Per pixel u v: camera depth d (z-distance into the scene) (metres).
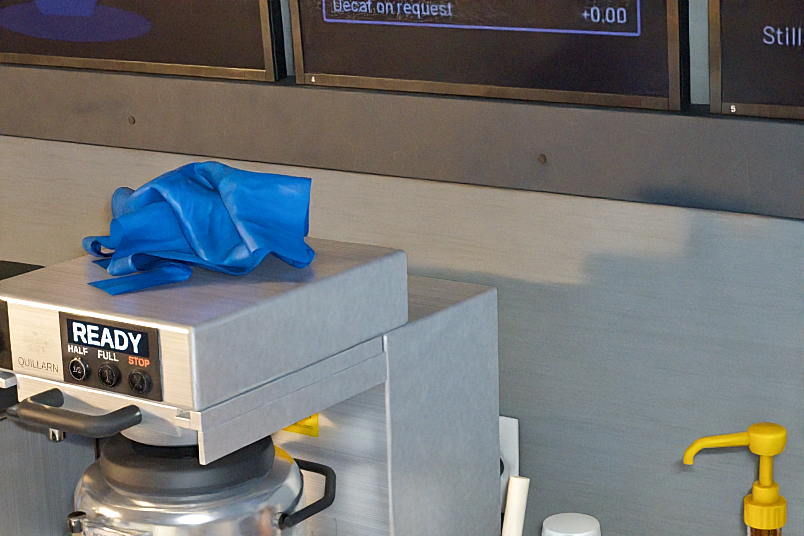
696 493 1.837
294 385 1.494
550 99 1.733
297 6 1.880
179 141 2.010
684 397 1.820
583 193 1.720
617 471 1.887
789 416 1.756
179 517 1.494
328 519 1.687
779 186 1.601
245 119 1.946
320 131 1.890
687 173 1.651
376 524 1.654
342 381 1.549
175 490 1.510
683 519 1.853
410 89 1.826
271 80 1.930
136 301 1.456
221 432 1.418
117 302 1.454
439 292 1.737
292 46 2.013
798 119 1.590
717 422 1.805
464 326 1.708
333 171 2.019
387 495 1.639
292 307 1.477
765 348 1.755
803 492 1.766
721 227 1.754
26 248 2.344
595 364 1.874
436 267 1.965
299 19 1.884
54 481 1.846
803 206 1.592
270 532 1.530
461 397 1.719
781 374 1.751
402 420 1.637
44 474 1.833
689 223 1.773
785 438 1.453
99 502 1.524
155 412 1.438
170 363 1.396
